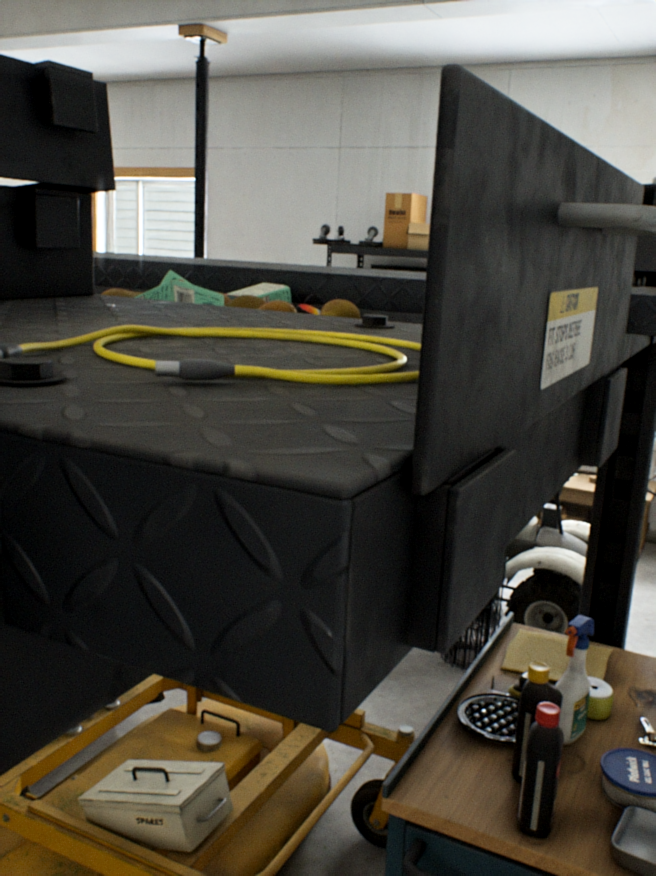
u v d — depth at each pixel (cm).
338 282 184.0
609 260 49.5
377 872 254.5
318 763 274.9
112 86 693.0
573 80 534.5
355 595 24.1
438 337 24.9
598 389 53.6
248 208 657.5
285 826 247.1
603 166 43.6
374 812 260.4
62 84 71.9
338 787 230.4
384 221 562.5
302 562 23.6
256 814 248.8
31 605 29.0
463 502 27.5
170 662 26.5
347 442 27.4
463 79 23.5
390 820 157.5
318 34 501.7
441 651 28.3
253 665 25.1
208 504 24.7
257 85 634.9
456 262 25.2
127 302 78.3
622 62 518.7
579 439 54.1
